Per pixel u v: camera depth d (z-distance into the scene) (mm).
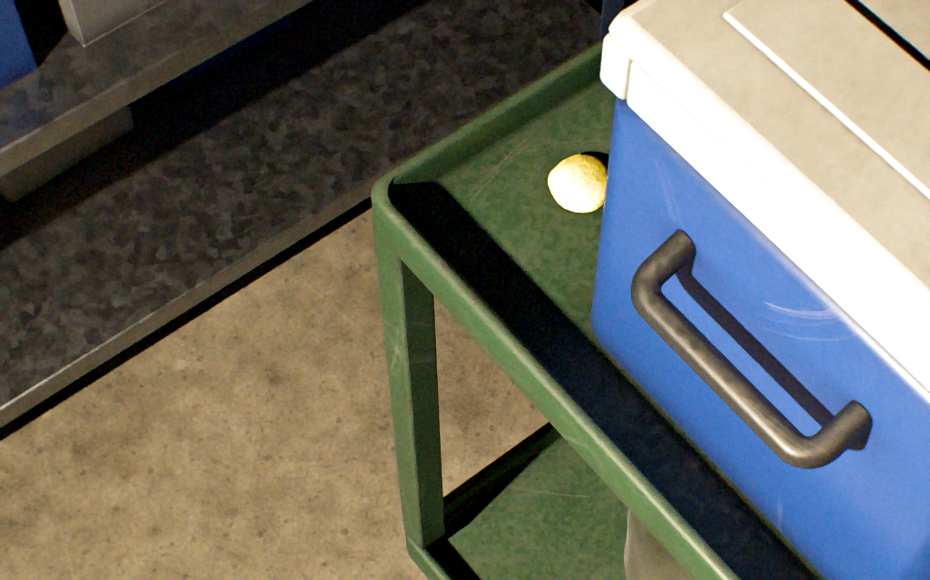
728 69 808
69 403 1966
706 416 1000
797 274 817
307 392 1981
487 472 1659
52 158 1956
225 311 2040
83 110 1559
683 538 980
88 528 1879
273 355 2008
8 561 1855
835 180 772
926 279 743
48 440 1938
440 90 2085
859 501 894
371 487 1915
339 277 2071
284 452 1937
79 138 1965
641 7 829
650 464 1039
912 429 803
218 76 2090
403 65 2106
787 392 892
